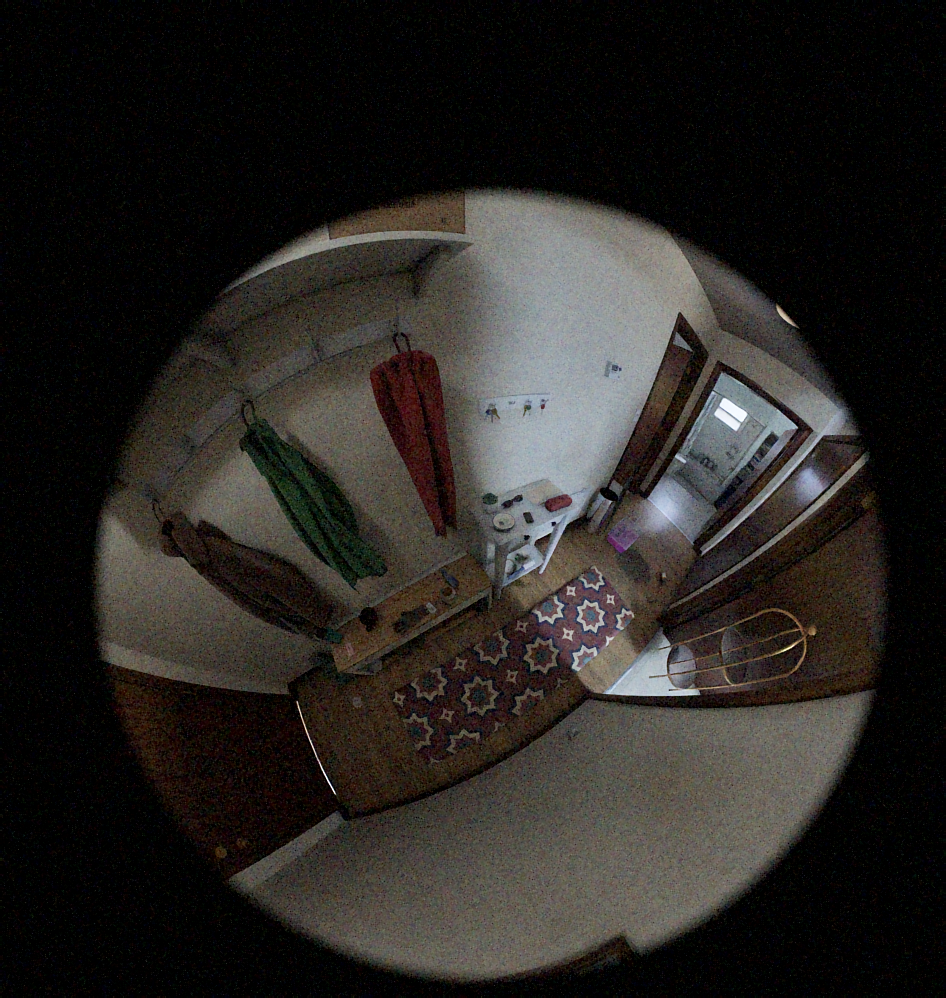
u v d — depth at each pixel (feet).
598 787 1.359
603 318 1.070
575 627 5.019
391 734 3.815
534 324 1.122
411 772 3.408
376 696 4.212
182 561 0.658
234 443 0.636
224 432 0.497
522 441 2.711
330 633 3.023
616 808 0.948
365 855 1.077
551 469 3.631
